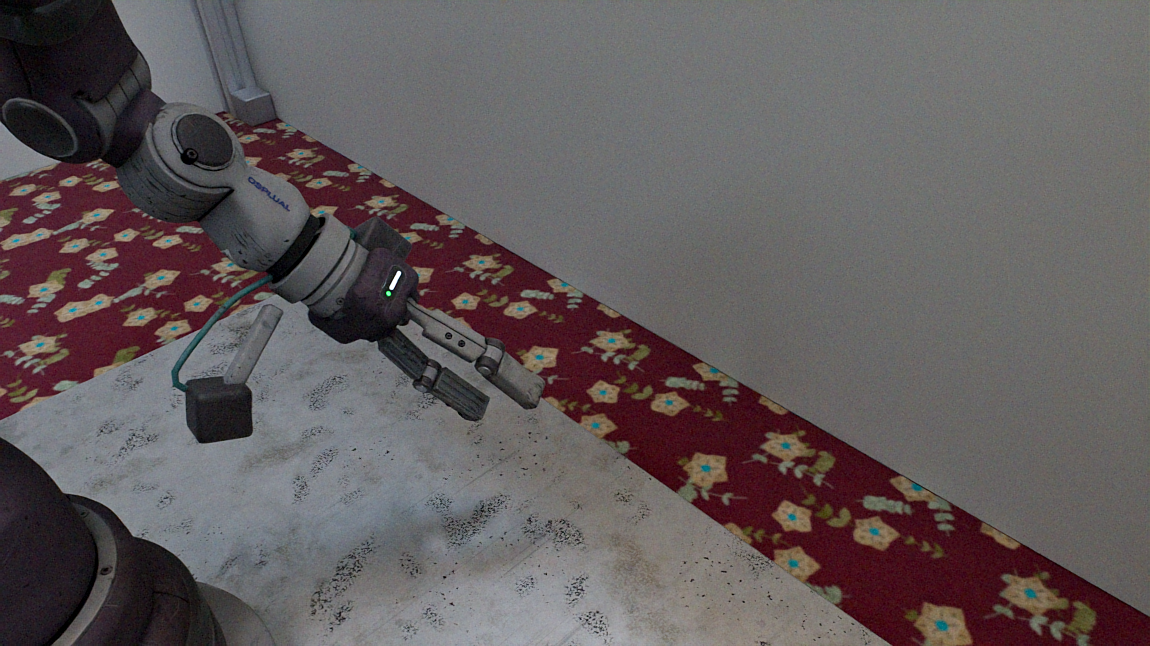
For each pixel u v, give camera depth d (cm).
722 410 60.9
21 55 28.0
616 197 63.8
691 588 46.7
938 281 46.5
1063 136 38.1
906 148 44.2
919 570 49.5
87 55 29.1
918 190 44.8
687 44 51.7
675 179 58.1
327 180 91.8
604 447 55.7
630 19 54.2
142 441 57.1
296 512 51.8
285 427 57.9
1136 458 42.8
